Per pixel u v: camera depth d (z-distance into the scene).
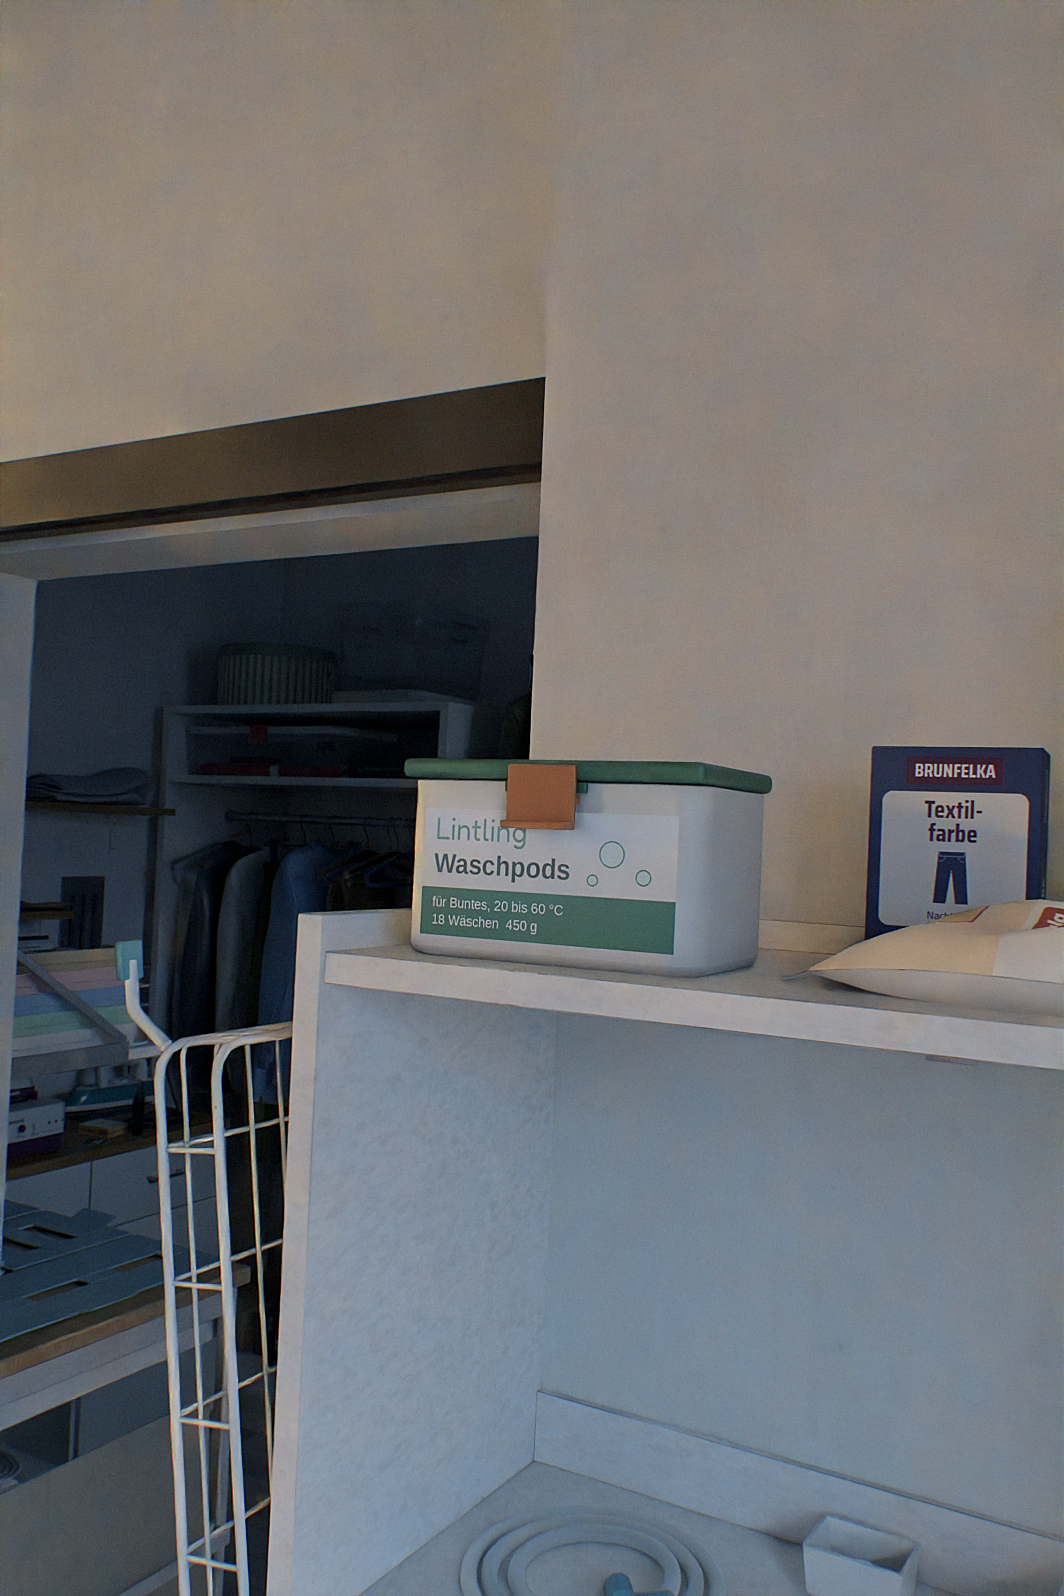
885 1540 0.821
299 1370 0.736
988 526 0.845
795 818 0.901
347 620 4.286
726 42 0.951
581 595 0.992
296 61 1.402
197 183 1.468
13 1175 3.045
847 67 0.905
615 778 0.689
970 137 0.861
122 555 1.589
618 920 0.689
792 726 0.905
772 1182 0.888
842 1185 0.865
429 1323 0.842
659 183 0.973
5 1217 2.514
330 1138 0.752
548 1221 0.972
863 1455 0.850
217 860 3.944
